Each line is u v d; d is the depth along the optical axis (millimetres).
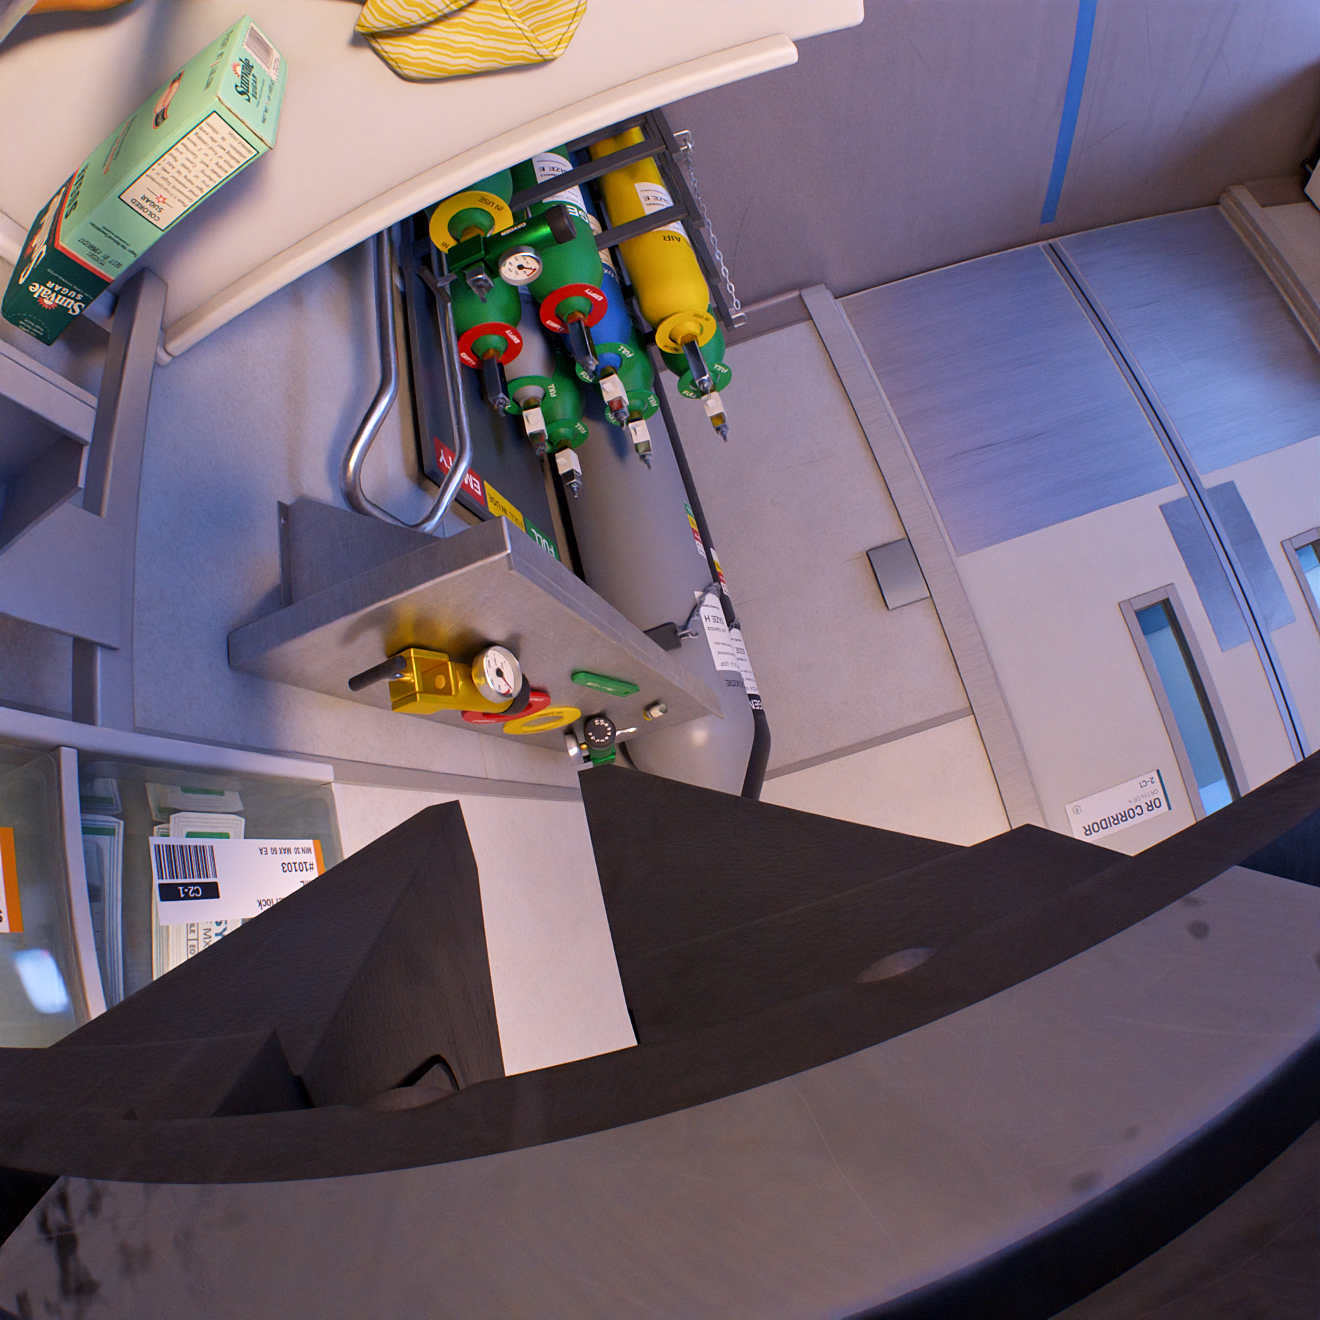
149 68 233
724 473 1819
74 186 246
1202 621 1500
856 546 1692
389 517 639
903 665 1601
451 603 474
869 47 1175
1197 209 1731
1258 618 1458
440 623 500
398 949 56
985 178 1580
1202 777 3445
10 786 155
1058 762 1522
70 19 178
